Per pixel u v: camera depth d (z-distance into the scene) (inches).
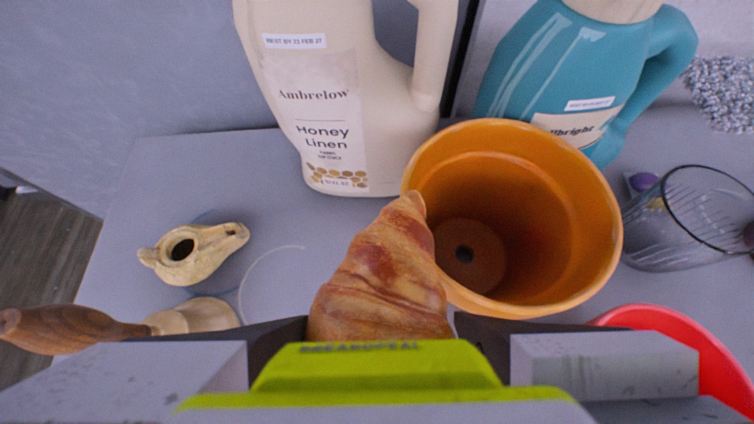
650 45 8.17
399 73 9.91
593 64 7.71
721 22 12.80
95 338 6.48
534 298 7.82
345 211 13.21
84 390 2.15
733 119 10.54
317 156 10.62
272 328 3.74
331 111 8.55
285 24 6.55
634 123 15.51
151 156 14.61
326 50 7.05
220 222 12.99
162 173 14.15
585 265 7.72
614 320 8.39
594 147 10.71
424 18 7.51
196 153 14.68
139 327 7.98
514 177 10.13
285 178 14.00
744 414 6.86
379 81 8.81
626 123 11.63
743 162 14.38
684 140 14.99
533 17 8.15
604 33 7.15
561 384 2.53
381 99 8.92
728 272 11.91
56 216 52.37
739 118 10.64
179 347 2.79
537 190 9.79
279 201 13.45
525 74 8.47
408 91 9.77
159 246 10.88
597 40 7.31
